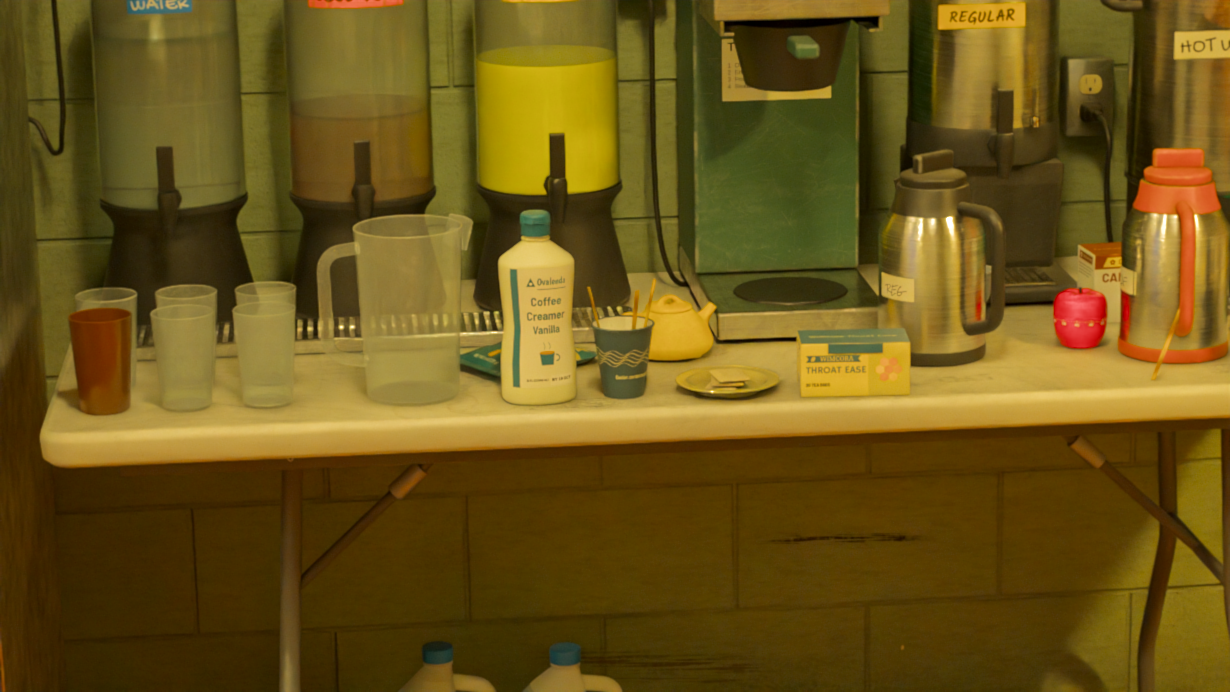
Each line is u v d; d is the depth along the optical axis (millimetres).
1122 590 4630
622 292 4196
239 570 4489
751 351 3946
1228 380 3762
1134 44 4189
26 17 4258
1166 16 4112
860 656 4616
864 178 4431
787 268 4195
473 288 4327
